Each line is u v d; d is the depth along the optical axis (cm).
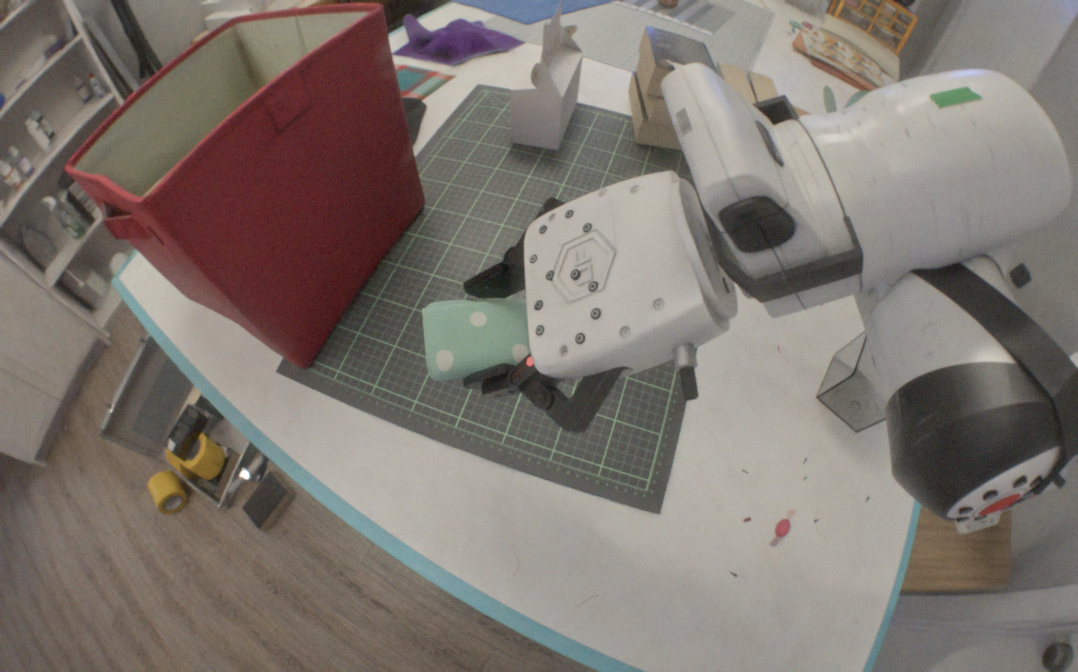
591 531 39.5
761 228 13.6
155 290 48.2
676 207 18.0
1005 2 68.2
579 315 21.5
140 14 88.8
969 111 9.2
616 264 20.6
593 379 22.8
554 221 24.1
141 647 88.1
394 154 42.6
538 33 78.1
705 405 45.2
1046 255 62.0
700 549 39.0
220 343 45.3
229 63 36.0
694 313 18.2
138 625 91.7
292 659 98.6
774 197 11.9
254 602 104.7
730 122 11.7
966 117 9.3
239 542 112.2
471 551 38.2
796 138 14.2
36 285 88.6
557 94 51.1
